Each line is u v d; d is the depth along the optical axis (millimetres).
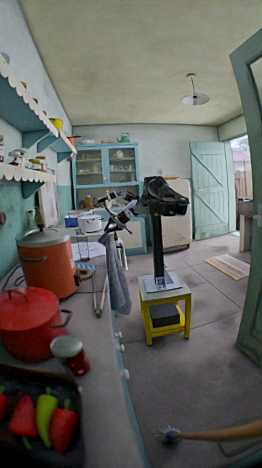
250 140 879
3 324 237
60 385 190
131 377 727
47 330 286
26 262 507
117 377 242
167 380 690
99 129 3366
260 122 793
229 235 3623
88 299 572
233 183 3807
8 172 538
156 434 281
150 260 2804
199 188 3563
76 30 1001
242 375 602
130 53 1401
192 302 1584
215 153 3653
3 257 702
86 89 1985
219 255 2676
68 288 562
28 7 638
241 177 6951
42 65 1306
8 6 486
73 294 599
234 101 2503
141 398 551
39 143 1385
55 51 1188
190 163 3747
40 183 1098
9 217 845
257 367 624
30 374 184
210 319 1273
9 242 799
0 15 461
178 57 1488
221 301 1511
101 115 2924
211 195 3631
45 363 248
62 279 549
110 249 896
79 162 3217
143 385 658
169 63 1593
